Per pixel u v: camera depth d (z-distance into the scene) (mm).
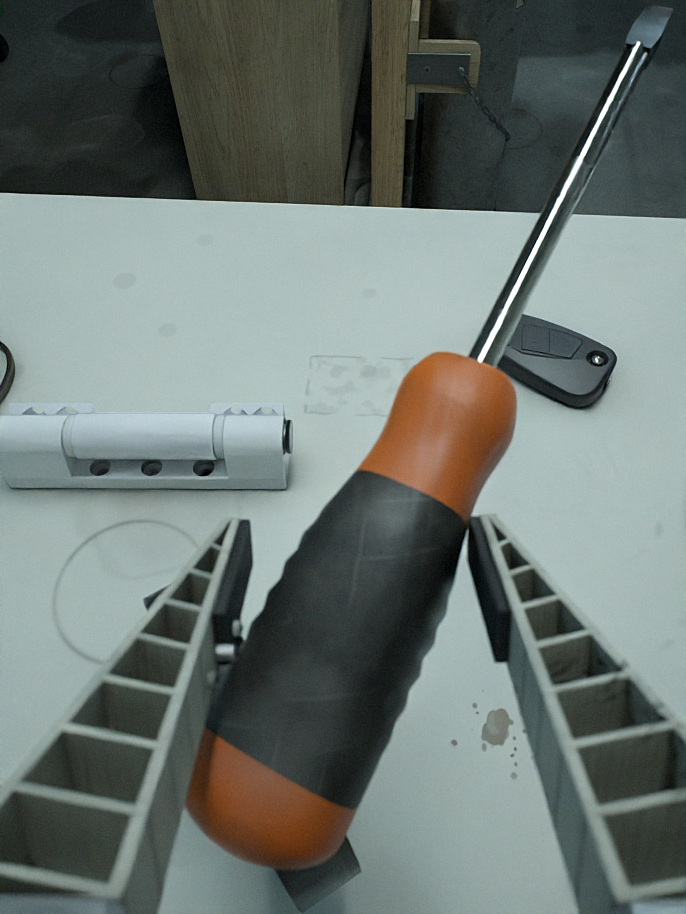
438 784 299
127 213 506
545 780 96
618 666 102
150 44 2367
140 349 436
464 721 312
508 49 1470
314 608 127
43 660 335
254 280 464
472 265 463
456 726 312
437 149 1658
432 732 311
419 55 1455
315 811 117
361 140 2038
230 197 1830
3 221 507
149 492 382
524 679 108
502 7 1393
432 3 1456
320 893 224
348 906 278
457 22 1424
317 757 119
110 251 485
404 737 310
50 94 2233
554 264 460
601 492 370
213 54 1541
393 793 298
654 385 405
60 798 83
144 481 377
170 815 90
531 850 285
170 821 90
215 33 1505
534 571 126
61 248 489
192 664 105
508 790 297
